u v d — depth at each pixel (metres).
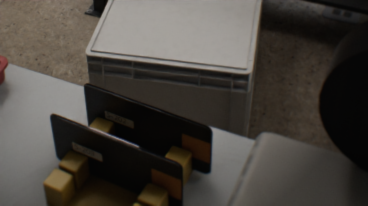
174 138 0.637
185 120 0.614
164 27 1.632
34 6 2.468
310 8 2.370
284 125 1.902
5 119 0.728
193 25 1.633
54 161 0.674
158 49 1.561
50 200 0.619
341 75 0.241
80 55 2.213
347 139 0.257
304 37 2.234
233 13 1.666
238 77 1.502
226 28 1.616
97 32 1.628
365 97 0.242
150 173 0.598
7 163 0.675
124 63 1.563
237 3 1.702
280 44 2.209
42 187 0.647
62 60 2.196
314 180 0.261
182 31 1.615
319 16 2.328
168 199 0.606
